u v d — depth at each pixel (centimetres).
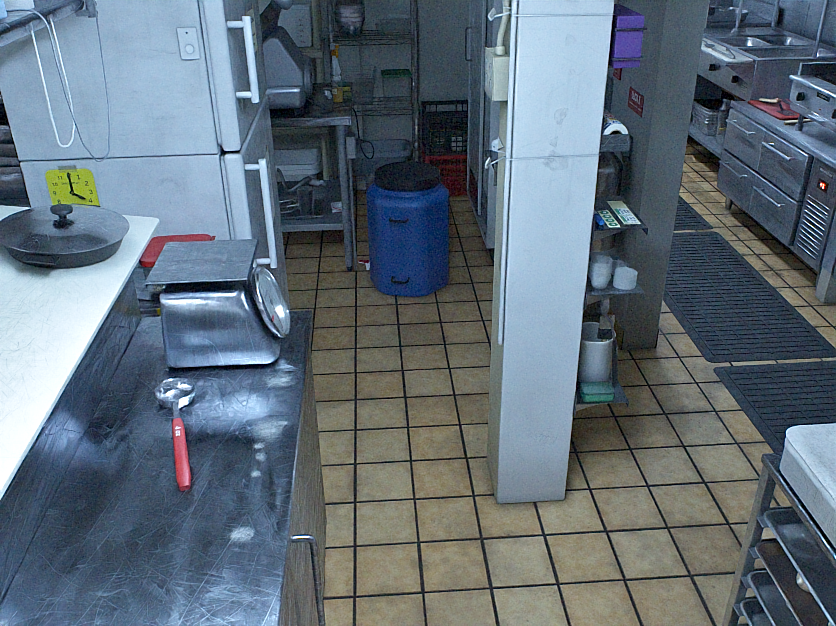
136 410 159.0
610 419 301.8
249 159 234.9
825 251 376.6
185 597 116.9
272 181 287.6
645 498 263.0
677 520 253.7
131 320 185.5
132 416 157.2
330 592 230.2
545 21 188.1
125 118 213.4
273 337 175.2
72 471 142.6
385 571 236.9
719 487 267.1
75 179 220.3
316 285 406.6
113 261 176.8
